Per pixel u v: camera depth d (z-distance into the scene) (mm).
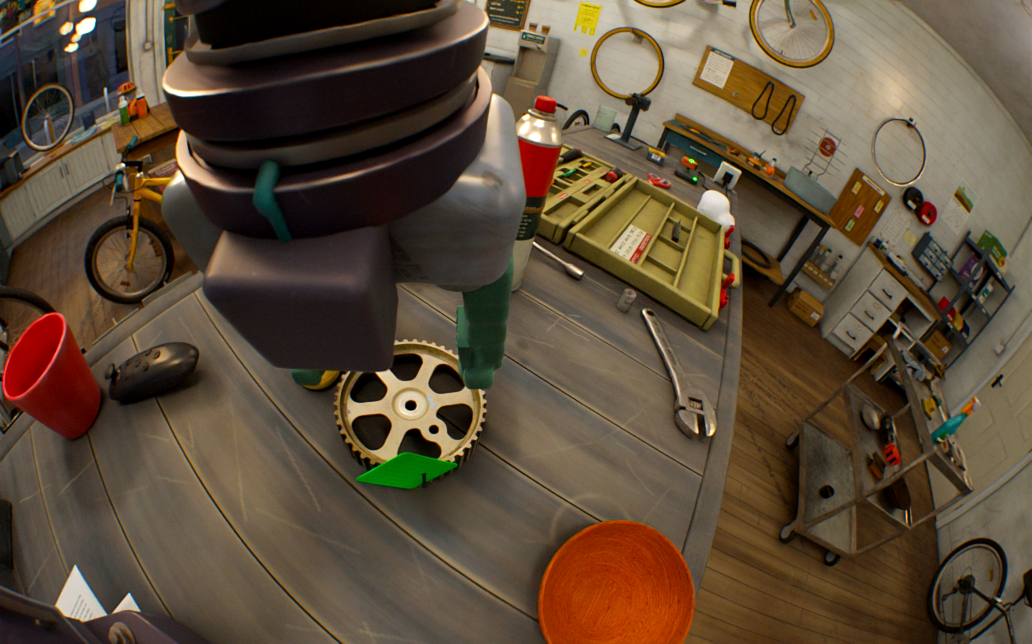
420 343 327
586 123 2915
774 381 1828
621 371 404
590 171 804
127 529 140
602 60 2622
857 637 693
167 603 121
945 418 722
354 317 54
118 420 194
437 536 238
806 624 800
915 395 720
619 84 2681
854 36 1329
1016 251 922
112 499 147
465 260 78
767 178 1988
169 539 157
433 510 252
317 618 168
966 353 1500
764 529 1133
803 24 1545
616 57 2546
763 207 2580
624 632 195
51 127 933
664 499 298
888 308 1910
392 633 177
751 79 2055
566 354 403
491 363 173
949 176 1307
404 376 334
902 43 1064
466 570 224
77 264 1102
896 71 1242
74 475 133
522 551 244
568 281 502
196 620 125
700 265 638
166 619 104
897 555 1000
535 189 353
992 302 1240
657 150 1169
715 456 343
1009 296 1008
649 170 1046
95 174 1512
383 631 176
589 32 2514
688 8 1983
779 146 2233
